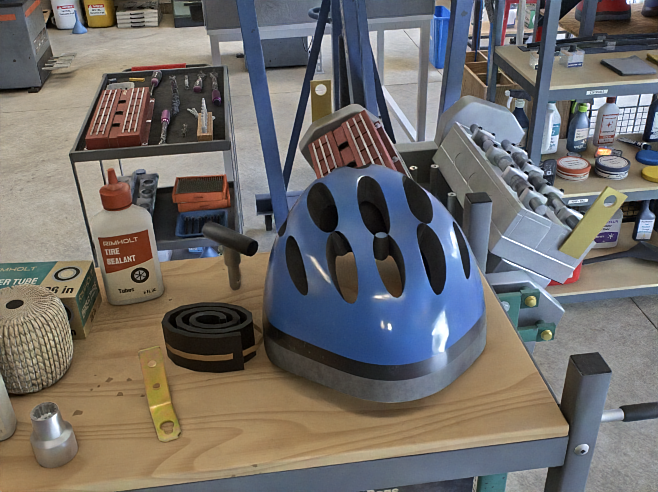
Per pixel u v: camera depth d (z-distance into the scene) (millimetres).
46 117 4850
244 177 3978
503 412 573
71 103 5071
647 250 2834
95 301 699
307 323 562
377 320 532
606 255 2886
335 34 2852
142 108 2394
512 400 585
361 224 589
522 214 1374
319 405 586
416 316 534
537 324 1420
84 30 6681
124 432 566
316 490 559
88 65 5827
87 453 549
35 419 521
